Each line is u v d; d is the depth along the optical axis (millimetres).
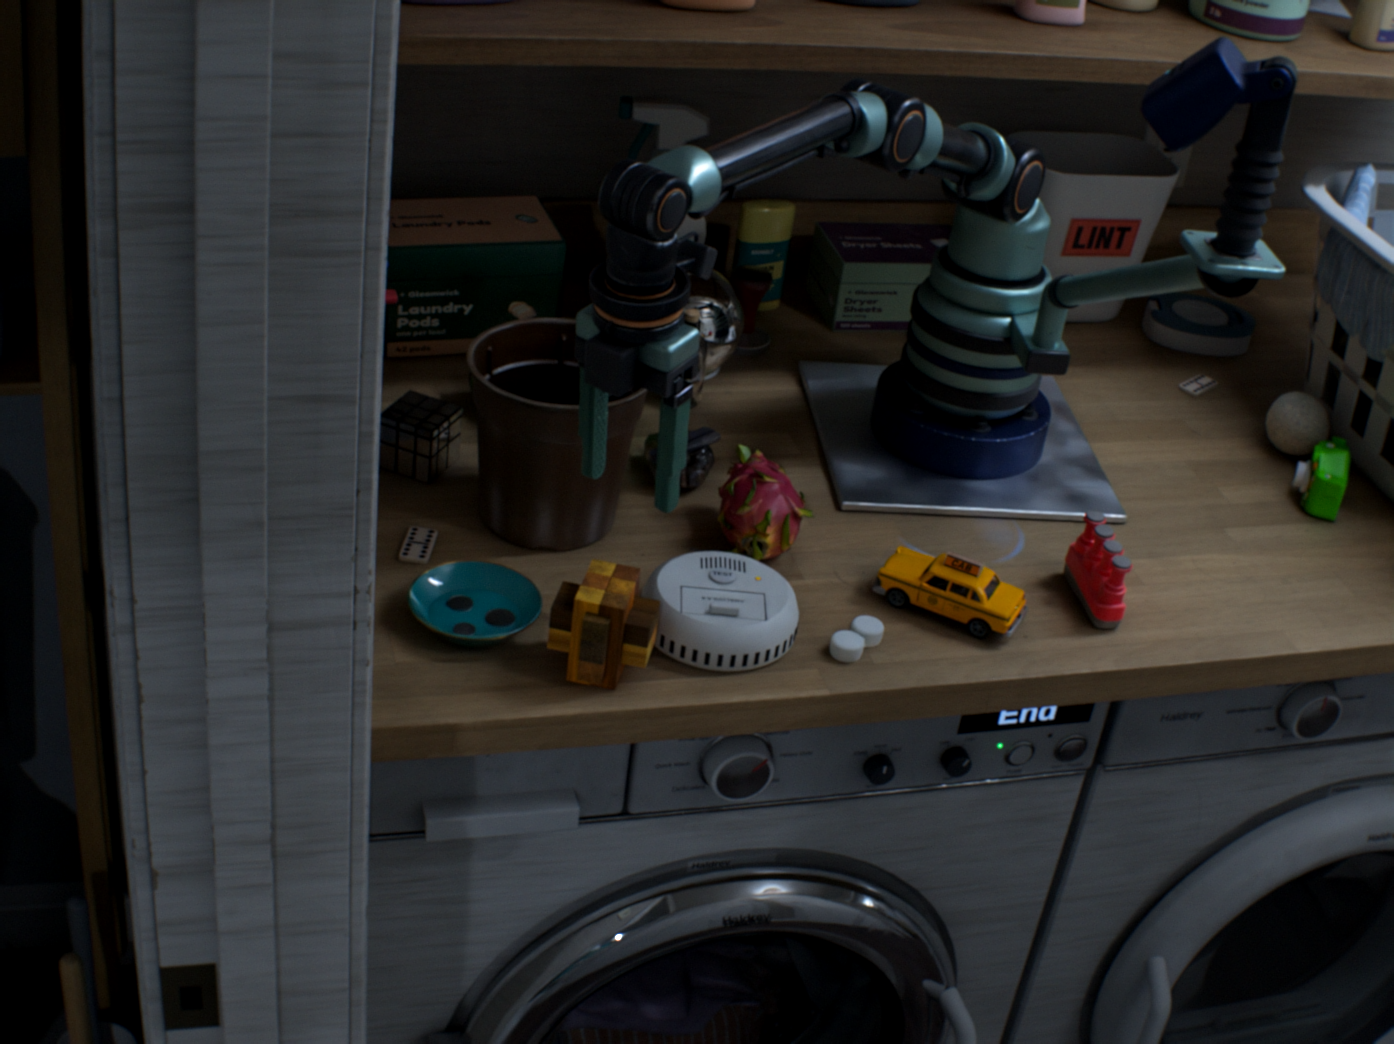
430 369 1905
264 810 1084
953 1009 1817
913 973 1792
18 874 2405
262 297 910
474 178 2052
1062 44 1780
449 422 1718
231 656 1019
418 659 1497
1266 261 1283
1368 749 1880
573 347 1692
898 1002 1827
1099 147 2179
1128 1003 1931
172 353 924
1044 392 2002
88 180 912
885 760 1670
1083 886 1870
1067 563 1697
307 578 1018
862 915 1732
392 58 879
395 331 1896
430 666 1491
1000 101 2173
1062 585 1701
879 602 1644
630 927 1666
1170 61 1786
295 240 910
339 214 909
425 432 1692
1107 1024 1960
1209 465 1930
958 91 2151
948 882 1809
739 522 1640
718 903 1676
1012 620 1601
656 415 1878
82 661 1977
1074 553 1684
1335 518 1868
